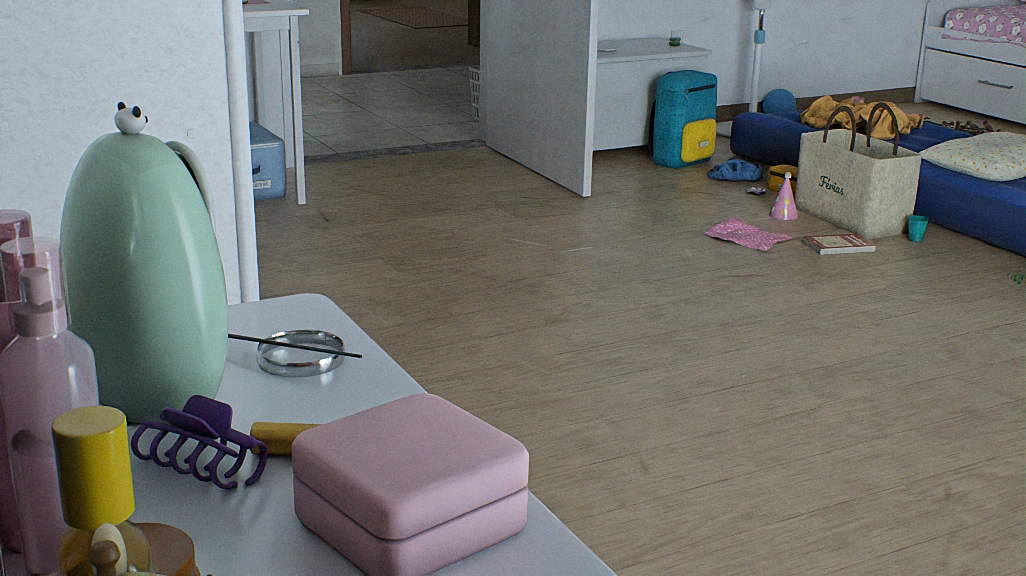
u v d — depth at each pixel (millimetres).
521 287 3750
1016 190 4164
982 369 3218
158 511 703
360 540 637
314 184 4832
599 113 5198
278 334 931
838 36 6282
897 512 2512
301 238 4172
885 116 4957
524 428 2842
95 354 783
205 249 766
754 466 2688
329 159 5217
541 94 4913
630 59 5171
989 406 3003
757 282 3833
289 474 747
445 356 3233
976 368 3224
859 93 6464
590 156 4661
